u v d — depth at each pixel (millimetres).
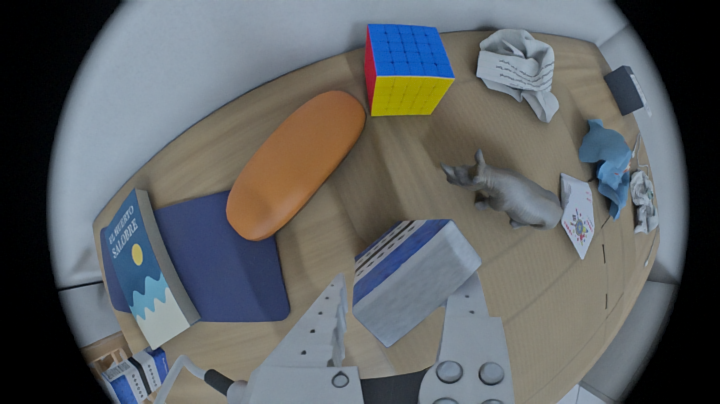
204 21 90
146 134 147
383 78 133
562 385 183
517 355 183
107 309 335
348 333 179
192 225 173
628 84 180
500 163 196
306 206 185
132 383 85
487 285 187
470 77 203
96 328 244
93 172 113
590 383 244
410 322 74
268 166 147
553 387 182
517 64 170
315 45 177
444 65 134
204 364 164
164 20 65
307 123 152
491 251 189
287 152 149
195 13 78
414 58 133
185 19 77
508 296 187
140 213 148
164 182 177
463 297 74
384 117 192
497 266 189
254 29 125
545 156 202
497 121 200
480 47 207
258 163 147
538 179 199
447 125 196
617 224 208
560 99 213
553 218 138
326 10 138
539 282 191
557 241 196
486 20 200
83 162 90
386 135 191
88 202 132
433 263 76
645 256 219
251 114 188
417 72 132
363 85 197
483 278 187
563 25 205
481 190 193
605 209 207
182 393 155
